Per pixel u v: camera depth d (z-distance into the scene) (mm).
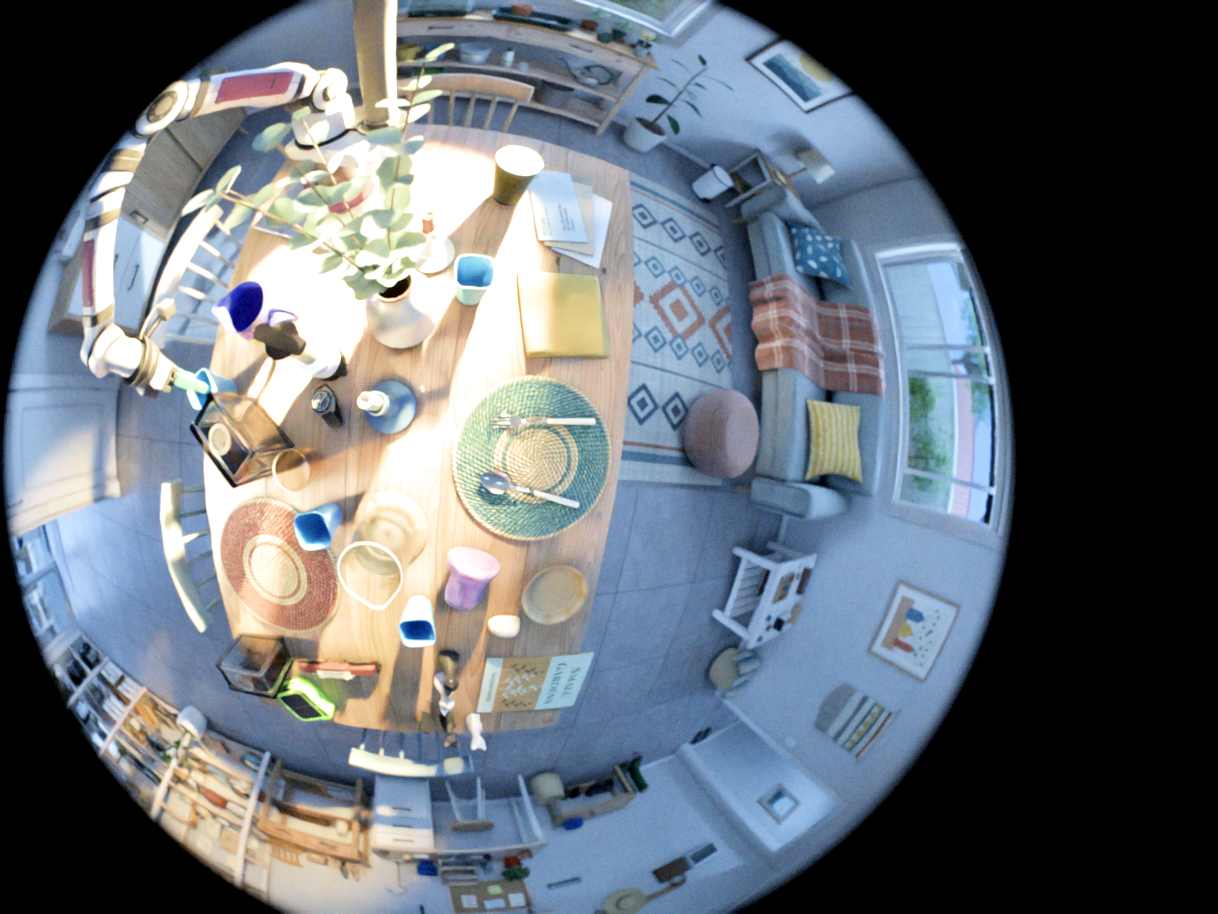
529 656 665
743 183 1275
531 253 553
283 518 516
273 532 513
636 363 1429
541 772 1751
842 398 1151
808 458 1243
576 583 655
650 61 486
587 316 587
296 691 514
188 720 898
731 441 1257
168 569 1032
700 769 1715
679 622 1736
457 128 467
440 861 825
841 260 891
